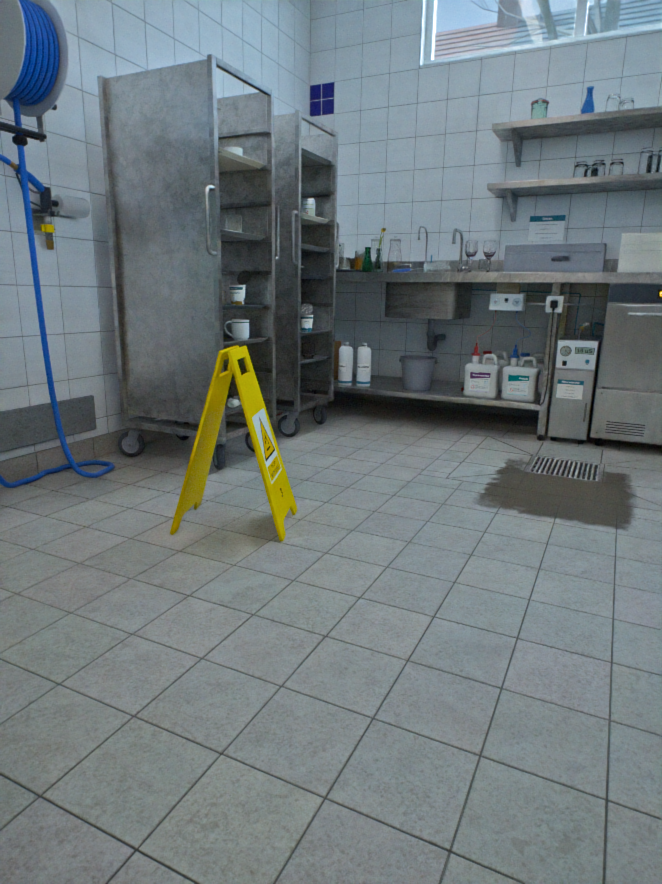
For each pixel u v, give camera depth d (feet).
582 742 3.420
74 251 8.243
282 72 12.312
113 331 9.054
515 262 10.291
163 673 3.969
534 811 2.956
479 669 4.073
